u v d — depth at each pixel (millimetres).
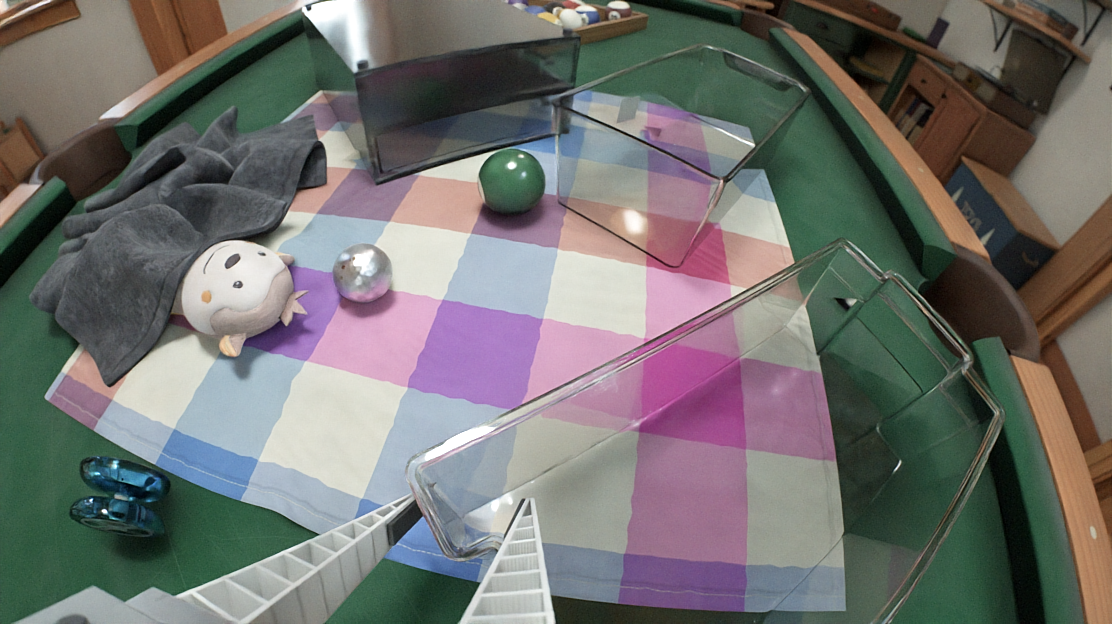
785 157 486
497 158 329
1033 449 208
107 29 1106
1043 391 236
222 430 241
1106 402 943
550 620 80
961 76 1546
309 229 351
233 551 200
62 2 965
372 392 264
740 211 401
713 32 835
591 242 356
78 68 1251
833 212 423
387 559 209
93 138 422
